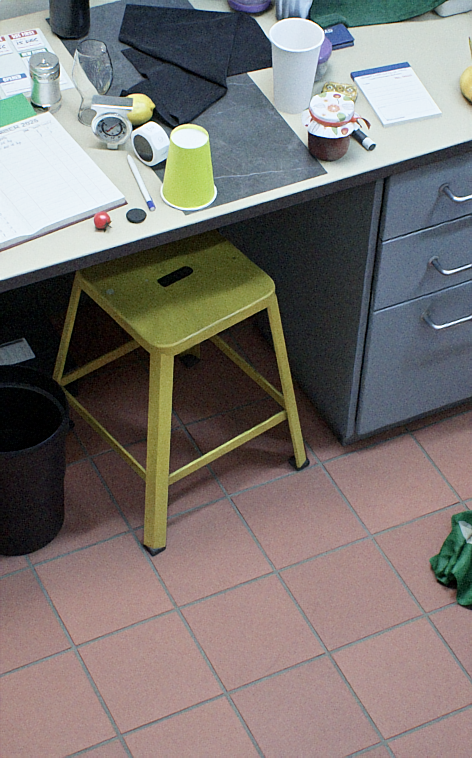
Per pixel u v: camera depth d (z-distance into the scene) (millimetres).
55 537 3401
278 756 3092
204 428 3605
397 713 3160
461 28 3265
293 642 3255
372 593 3337
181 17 3254
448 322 3335
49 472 3241
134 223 2871
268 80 3141
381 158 3005
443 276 3300
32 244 2828
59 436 3190
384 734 3130
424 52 3212
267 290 3215
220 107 3082
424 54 3208
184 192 2876
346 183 2982
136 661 3215
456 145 3043
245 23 3250
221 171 2965
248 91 3115
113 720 3132
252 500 3481
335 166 2986
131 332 3153
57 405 3289
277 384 3696
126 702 3155
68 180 2915
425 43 3231
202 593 3323
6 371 3301
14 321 3671
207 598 3318
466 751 3113
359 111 3090
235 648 3242
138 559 3372
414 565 3386
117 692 3169
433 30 3258
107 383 3682
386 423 3528
